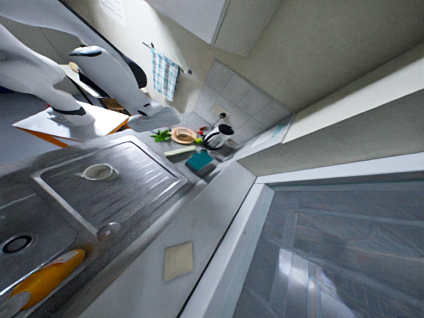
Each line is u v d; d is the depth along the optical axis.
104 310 0.171
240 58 0.522
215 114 0.837
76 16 0.245
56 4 0.224
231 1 0.259
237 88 0.616
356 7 0.301
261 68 0.503
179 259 0.231
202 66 0.650
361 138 0.203
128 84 0.265
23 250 0.379
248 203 0.345
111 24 0.820
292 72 0.456
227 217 0.323
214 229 0.292
